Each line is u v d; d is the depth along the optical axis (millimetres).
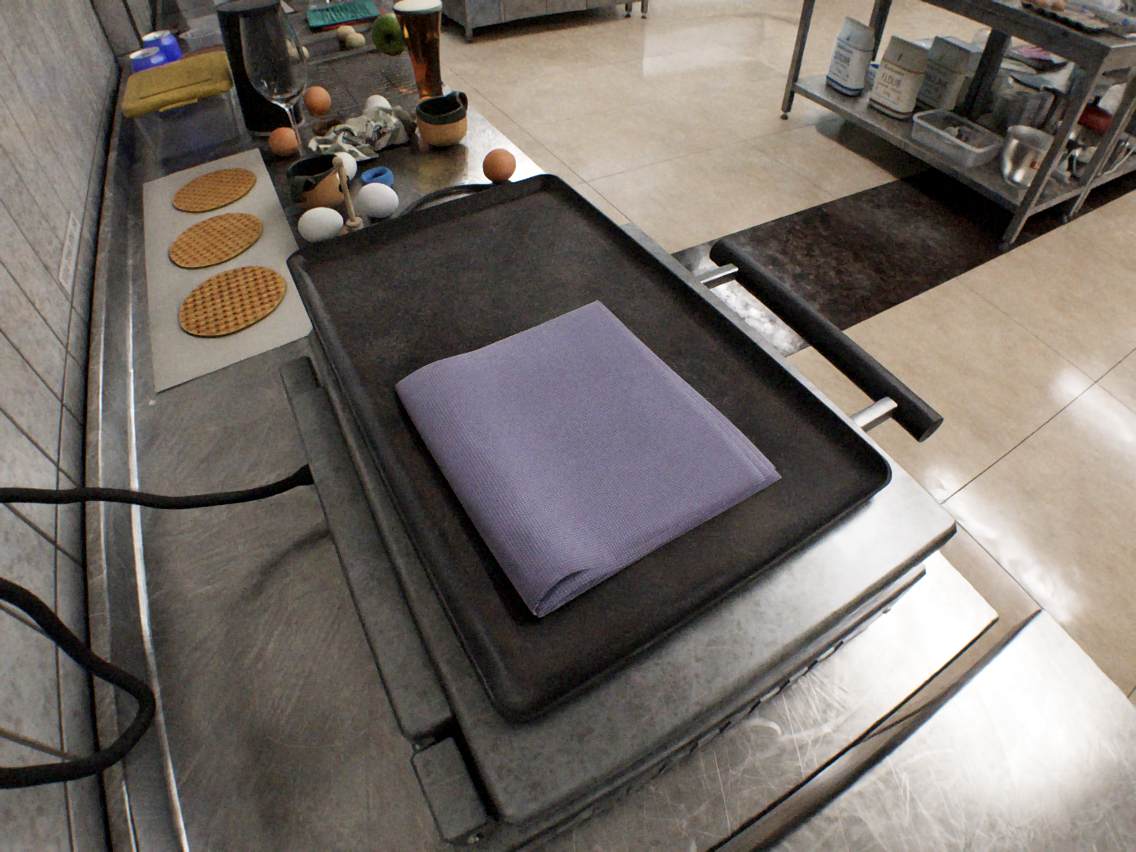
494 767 239
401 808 336
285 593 428
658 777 350
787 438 351
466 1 3563
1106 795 291
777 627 279
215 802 331
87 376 535
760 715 373
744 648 273
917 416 375
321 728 366
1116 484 1501
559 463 334
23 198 503
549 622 278
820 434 352
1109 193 2657
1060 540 1393
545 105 3100
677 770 352
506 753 243
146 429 530
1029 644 358
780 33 4079
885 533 312
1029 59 3345
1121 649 1194
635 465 332
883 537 311
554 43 3815
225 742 356
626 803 340
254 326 624
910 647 400
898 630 408
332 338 405
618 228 481
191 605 418
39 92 620
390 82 1045
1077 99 1768
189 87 850
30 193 525
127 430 523
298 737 361
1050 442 1605
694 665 268
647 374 378
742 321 426
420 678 271
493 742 246
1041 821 287
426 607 287
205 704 371
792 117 3044
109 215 701
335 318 422
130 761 308
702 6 4518
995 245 2280
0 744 242
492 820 249
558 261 466
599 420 355
